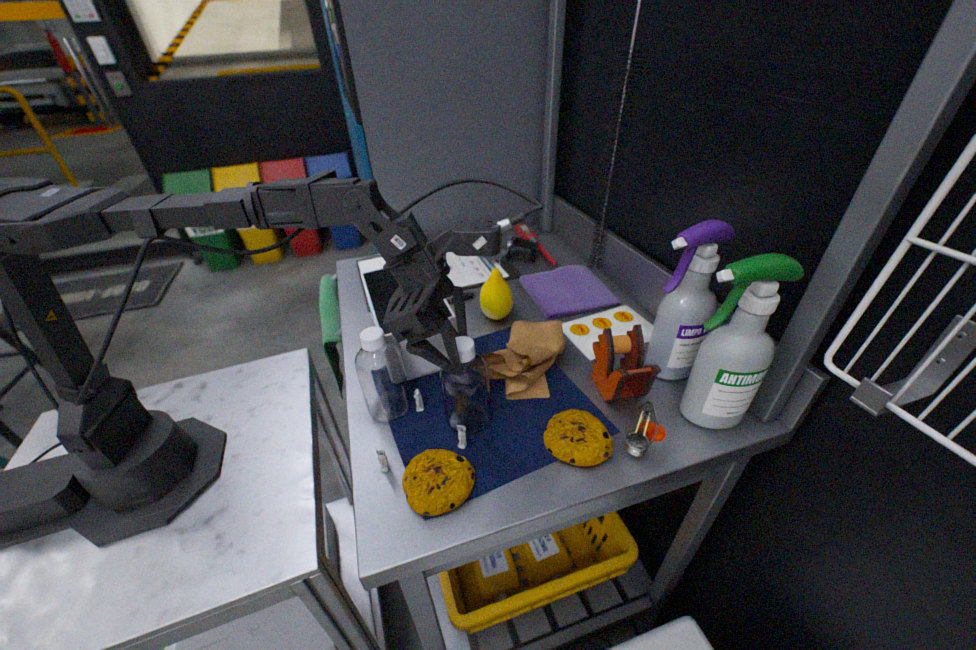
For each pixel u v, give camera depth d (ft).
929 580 1.386
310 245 9.238
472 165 3.220
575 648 2.450
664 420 1.774
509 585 2.947
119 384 1.842
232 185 8.125
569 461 1.601
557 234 3.362
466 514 1.475
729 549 2.298
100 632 1.533
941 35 0.990
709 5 1.699
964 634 1.324
